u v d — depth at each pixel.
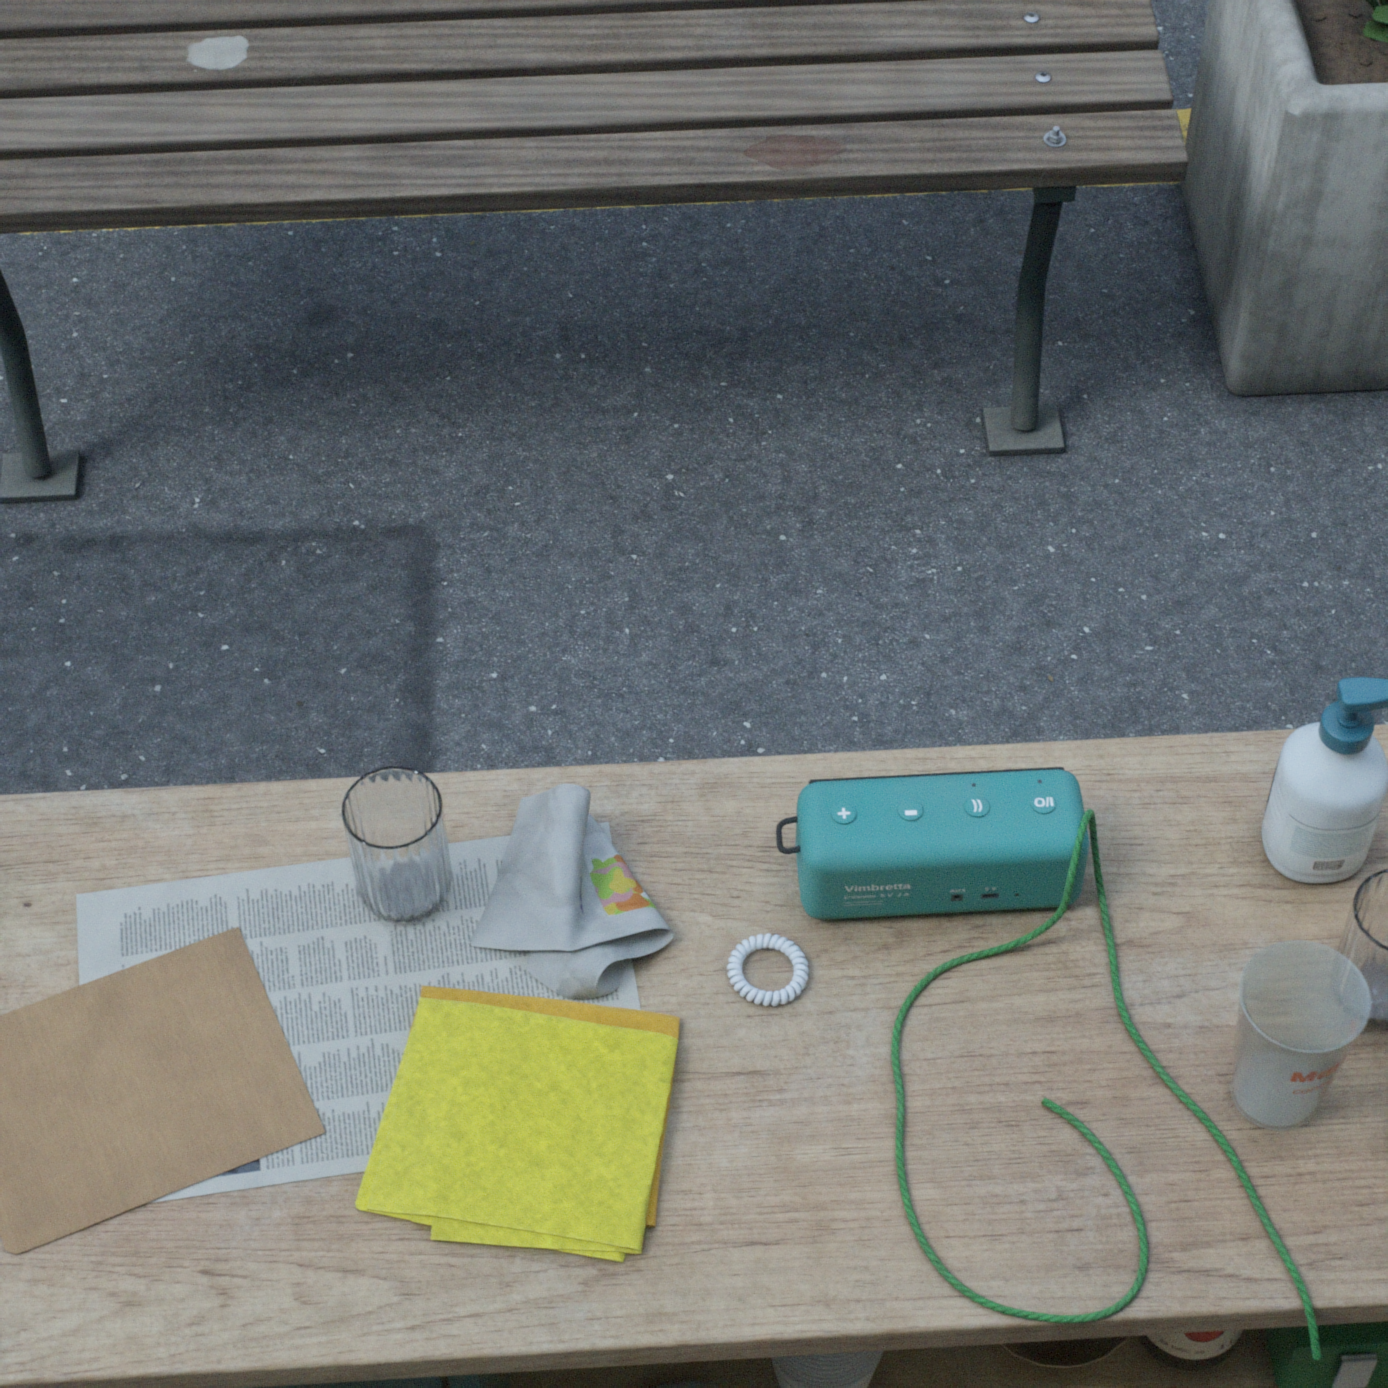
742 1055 1.861
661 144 3.078
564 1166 1.799
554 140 3.082
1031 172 3.059
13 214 3.019
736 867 1.949
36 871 1.948
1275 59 3.150
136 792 1.987
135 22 3.202
